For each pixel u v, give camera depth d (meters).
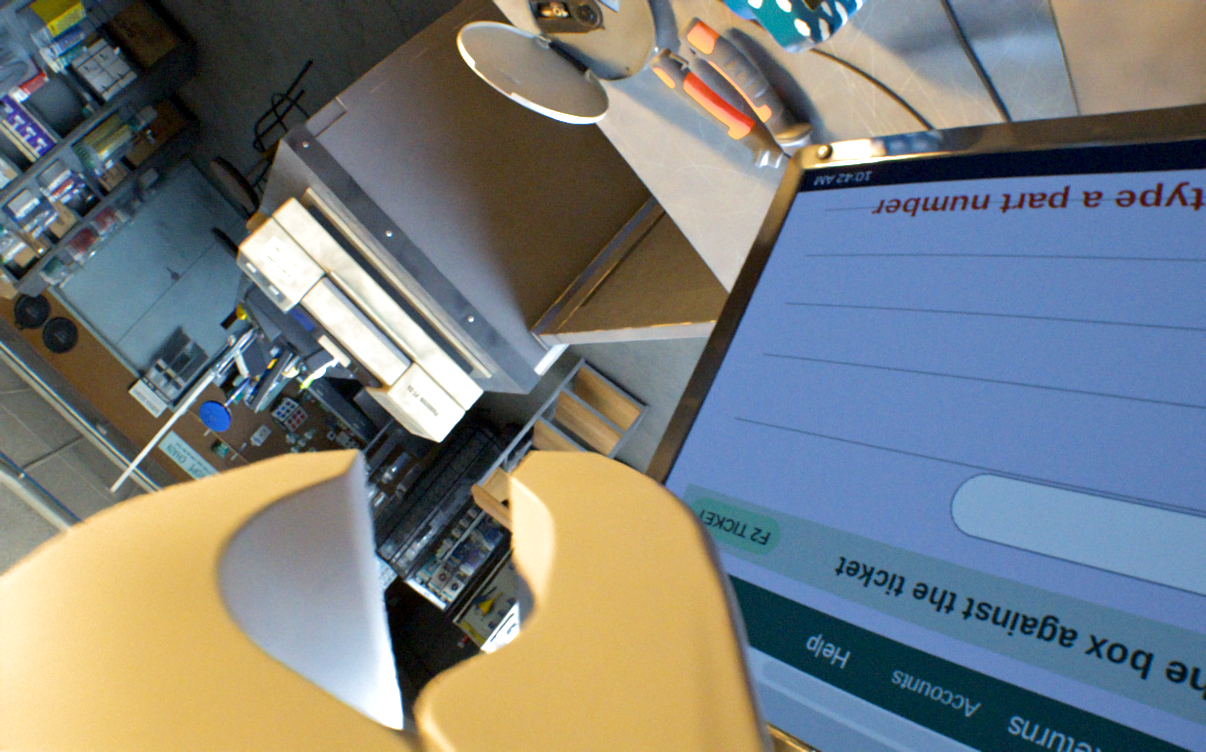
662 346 3.220
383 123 1.283
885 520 0.245
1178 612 0.158
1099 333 0.216
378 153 1.281
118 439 5.823
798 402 0.303
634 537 0.070
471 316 1.390
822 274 0.330
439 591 5.467
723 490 0.307
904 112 0.406
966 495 0.227
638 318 1.150
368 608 0.104
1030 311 0.241
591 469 0.103
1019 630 0.190
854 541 0.250
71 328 5.927
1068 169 0.254
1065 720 0.166
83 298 6.091
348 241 1.364
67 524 2.933
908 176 0.320
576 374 4.241
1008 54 0.327
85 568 0.056
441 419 1.438
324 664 0.089
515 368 1.443
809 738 0.220
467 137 1.378
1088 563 0.184
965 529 0.221
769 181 0.538
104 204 4.815
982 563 0.210
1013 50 0.323
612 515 0.076
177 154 5.465
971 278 0.268
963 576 0.213
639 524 0.073
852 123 0.440
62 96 3.629
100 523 0.067
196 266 6.736
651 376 3.566
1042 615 0.187
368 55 2.734
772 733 0.229
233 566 0.066
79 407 5.453
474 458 6.153
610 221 1.565
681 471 0.331
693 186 0.603
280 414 7.079
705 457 0.325
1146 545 0.174
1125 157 0.236
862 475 0.262
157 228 6.491
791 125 0.457
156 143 5.032
